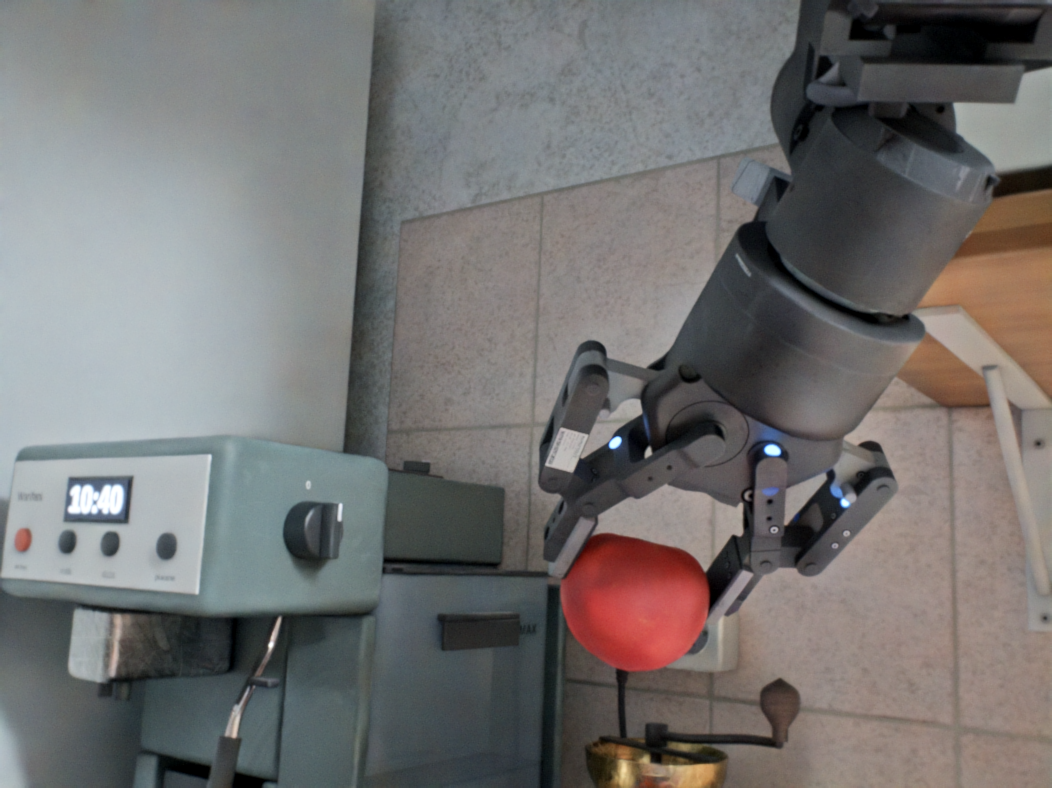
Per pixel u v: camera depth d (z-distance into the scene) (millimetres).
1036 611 754
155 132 959
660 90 1034
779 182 404
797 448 389
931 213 312
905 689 803
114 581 659
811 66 345
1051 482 762
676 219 990
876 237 318
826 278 330
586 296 1037
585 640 426
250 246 1045
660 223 1000
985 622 777
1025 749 749
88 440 885
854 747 818
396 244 1217
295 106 1108
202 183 1000
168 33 977
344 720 705
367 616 714
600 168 1062
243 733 764
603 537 434
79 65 898
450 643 777
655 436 388
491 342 1099
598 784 673
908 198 310
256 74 1065
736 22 995
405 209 1217
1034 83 448
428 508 890
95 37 913
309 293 1109
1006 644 767
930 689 792
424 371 1149
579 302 1041
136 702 910
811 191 330
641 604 410
